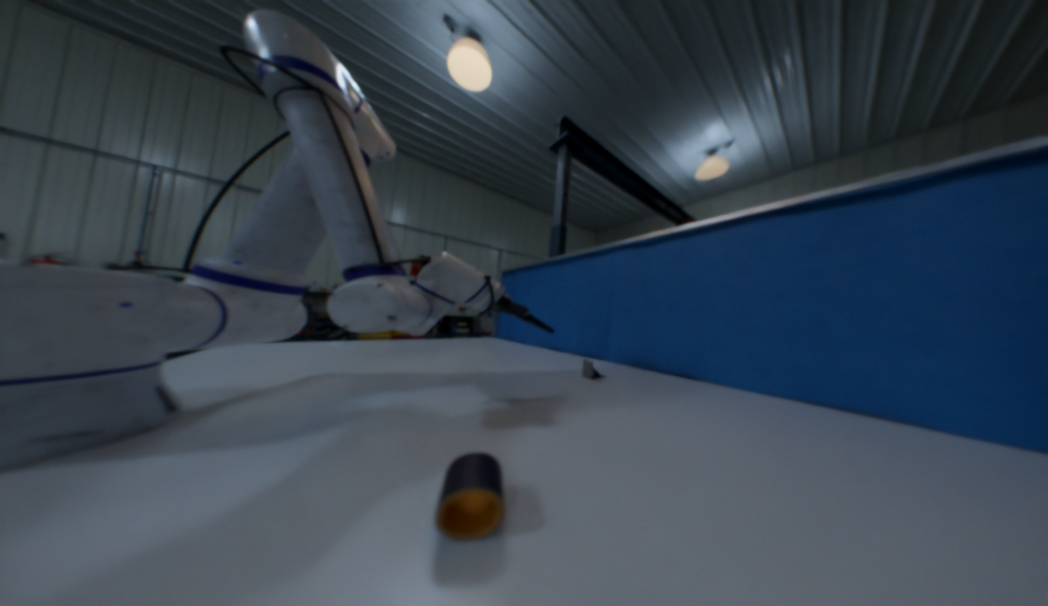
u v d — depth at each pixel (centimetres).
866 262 53.6
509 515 21.2
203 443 29.7
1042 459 35.7
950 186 46.5
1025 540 21.2
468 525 19.6
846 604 15.6
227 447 29.1
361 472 25.8
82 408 27.6
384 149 56.5
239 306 43.3
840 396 54.6
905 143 347.8
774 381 62.1
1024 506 25.5
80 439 26.9
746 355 66.6
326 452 29.1
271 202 44.9
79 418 27.2
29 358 25.2
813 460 32.5
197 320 37.3
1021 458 35.7
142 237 271.6
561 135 164.6
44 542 17.0
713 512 22.6
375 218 36.9
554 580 16.1
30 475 23.2
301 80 33.5
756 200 473.8
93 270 28.1
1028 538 21.4
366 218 33.7
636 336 94.9
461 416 41.0
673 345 83.8
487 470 21.3
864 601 15.8
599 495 24.1
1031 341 39.5
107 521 18.8
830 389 55.8
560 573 16.6
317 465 26.6
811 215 60.6
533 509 22.0
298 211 46.8
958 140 316.1
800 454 33.8
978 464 33.4
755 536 20.3
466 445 32.1
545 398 52.0
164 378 53.2
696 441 36.2
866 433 41.9
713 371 72.8
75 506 20.0
